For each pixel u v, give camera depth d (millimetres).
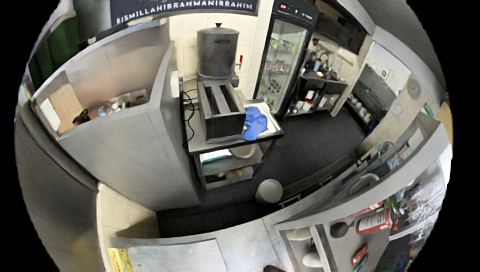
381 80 1940
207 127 649
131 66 858
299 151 1930
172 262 281
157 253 289
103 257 231
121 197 658
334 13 1016
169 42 852
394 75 1426
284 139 2043
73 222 175
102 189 479
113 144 358
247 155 1187
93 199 390
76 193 272
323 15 937
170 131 473
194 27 823
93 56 568
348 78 1950
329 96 2297
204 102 666
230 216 1305
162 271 247
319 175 1699
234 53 823
